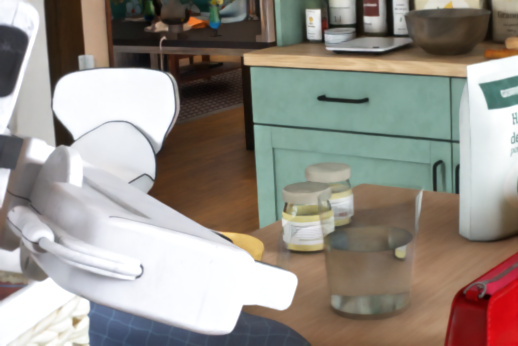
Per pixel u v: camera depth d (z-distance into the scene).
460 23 2.651
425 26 2.676
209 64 8.089
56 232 0.418
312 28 3.066
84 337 0.802
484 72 1.228
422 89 2.666
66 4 4.013
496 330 0.701
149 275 0.420
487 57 2.617
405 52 2.808
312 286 1.134
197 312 0.428
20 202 0.525
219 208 4.861
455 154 2.651
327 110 2.842
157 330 0.914
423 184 2.730
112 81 3.472
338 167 1.332
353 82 2.778
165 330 0.916
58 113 3.500
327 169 1.325
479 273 1.141
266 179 3.006
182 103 7.514
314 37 3.068
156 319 0.424
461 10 2.843
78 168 0.483
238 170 5.538
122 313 0.915
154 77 3.399
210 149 6.051
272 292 0.501
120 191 0.524
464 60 2.626
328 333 1.006
